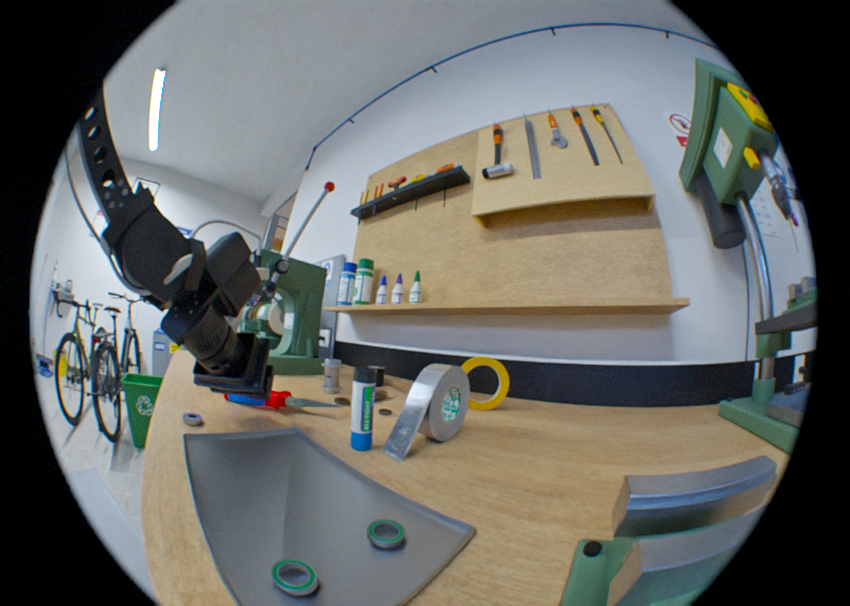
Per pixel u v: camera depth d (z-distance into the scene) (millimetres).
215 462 129
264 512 100
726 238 217
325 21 632
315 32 704
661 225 404
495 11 570
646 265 419
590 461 202
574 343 534
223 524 71
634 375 407
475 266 712
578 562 62
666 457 151
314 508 123
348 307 873
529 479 186
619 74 413
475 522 129
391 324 909
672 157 353
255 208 2823
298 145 1869
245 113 1274
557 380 522
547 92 623
